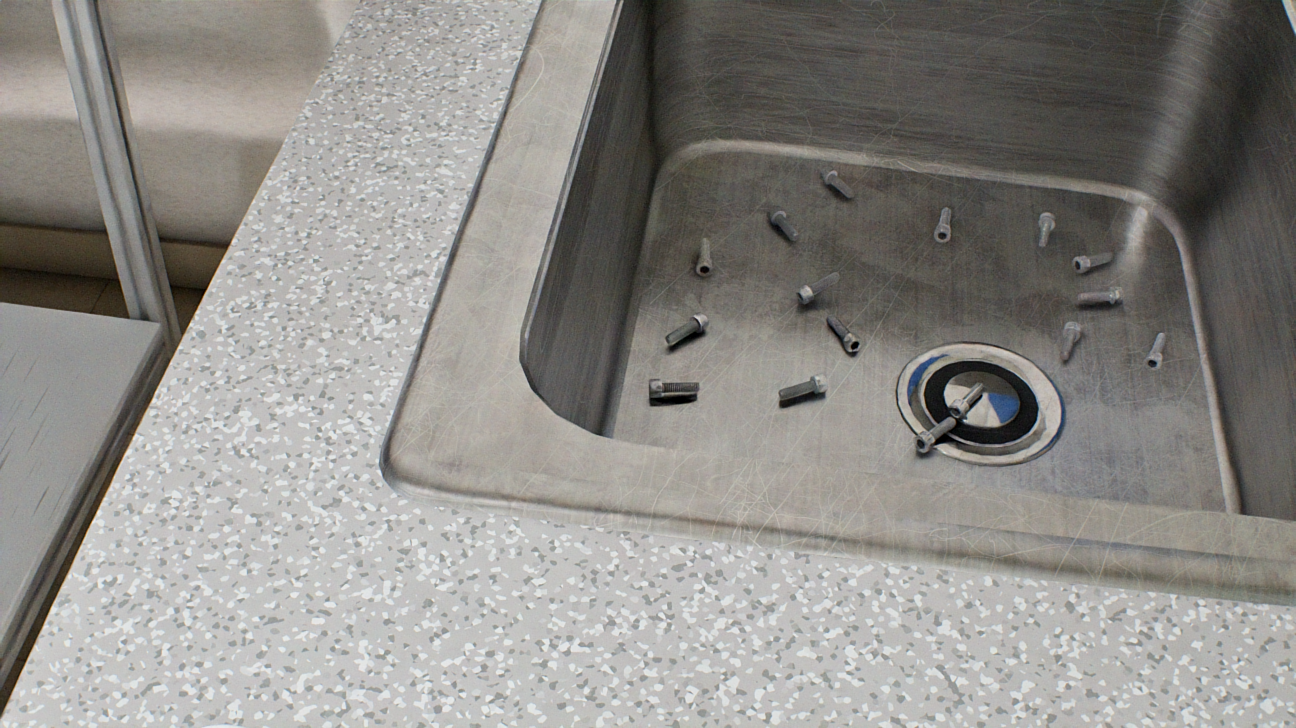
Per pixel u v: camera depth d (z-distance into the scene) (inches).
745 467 20.42
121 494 19.95
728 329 32.33
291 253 23.56
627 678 18.08
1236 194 31.83
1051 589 19.11
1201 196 34.17
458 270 23.09
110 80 53.15
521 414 21.05
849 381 31.28
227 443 20.66
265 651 18.21
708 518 19.69
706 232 34.64
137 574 18.99
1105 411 30.79
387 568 19.19
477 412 21.05
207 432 20.80
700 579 19.17
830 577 19.22
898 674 18.17
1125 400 31.03
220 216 72.79
